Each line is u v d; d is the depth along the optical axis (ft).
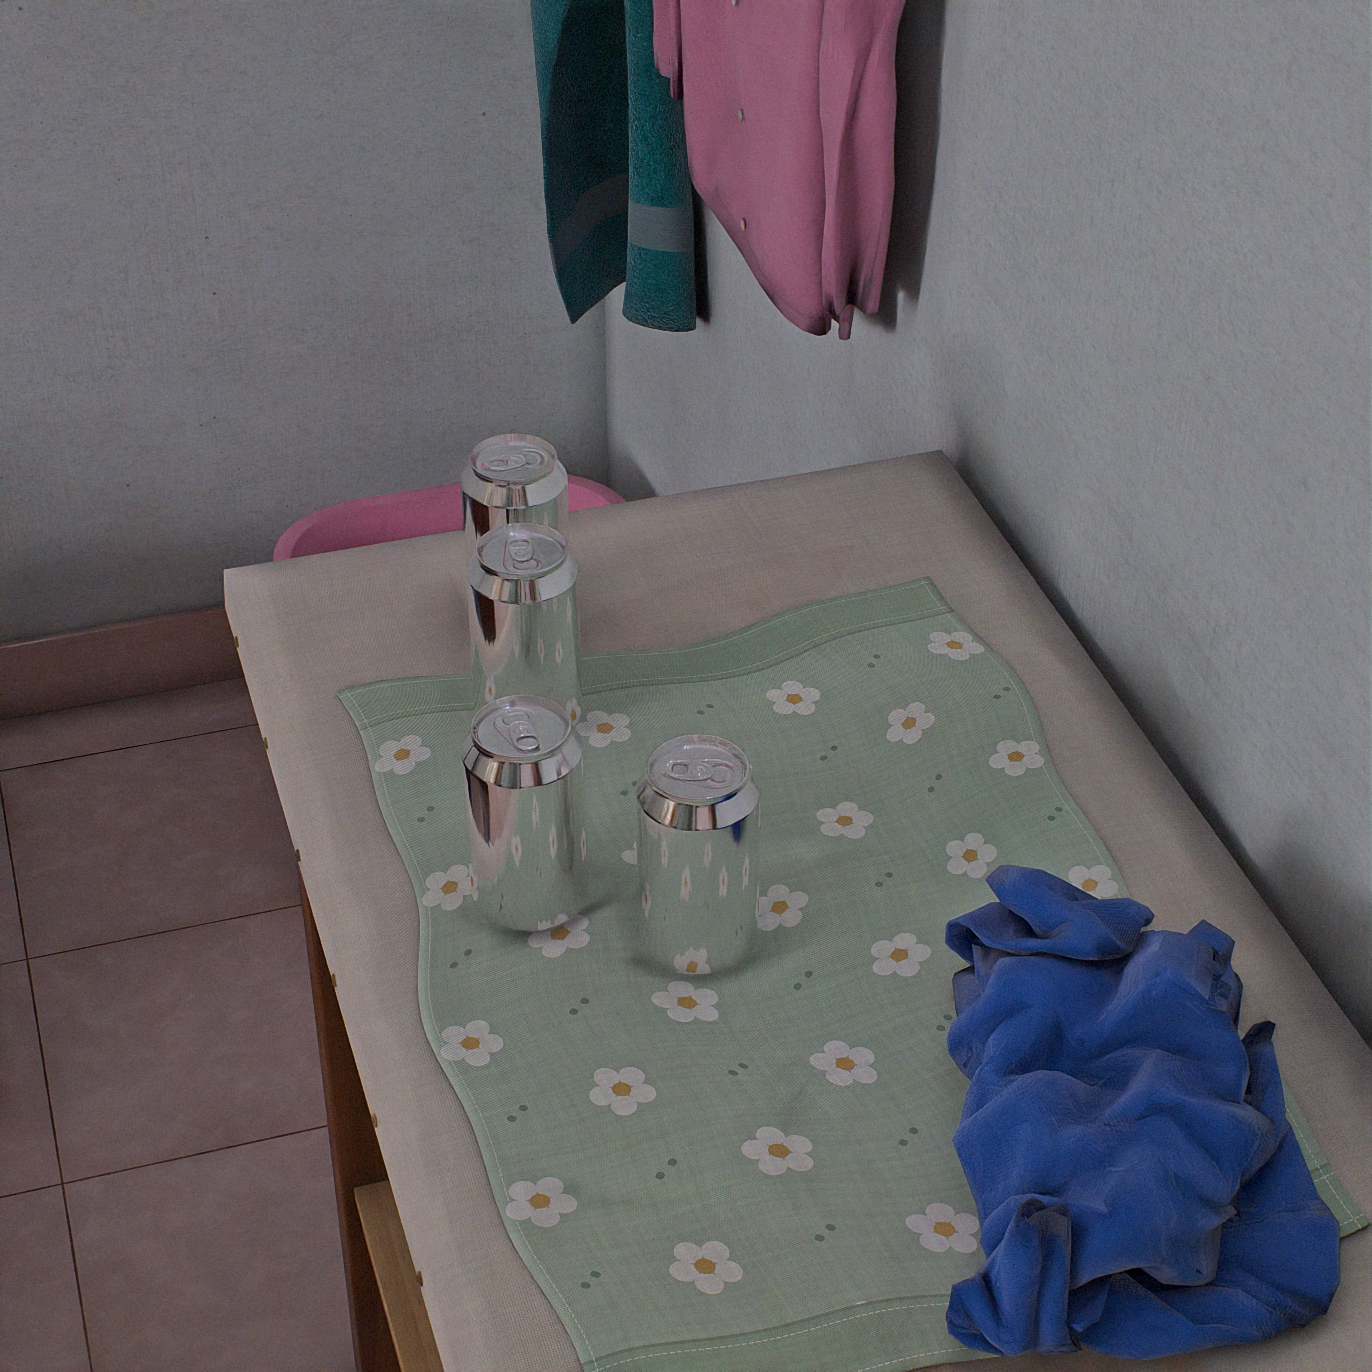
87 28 8.103
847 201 5.915
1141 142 4.879
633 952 4.721
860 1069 4.492
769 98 6.282
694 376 8.246
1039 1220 3.878
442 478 9.468
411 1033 4.567
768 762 5.151
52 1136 7.882
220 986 8.395
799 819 5.013
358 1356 7.033
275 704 5.318
